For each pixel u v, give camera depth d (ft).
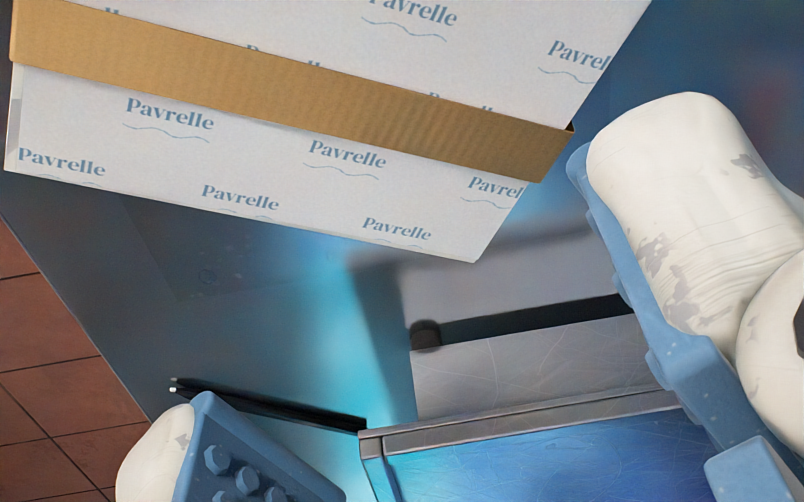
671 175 0.201
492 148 1.084
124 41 0.916
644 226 0.196
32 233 1.281
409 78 0.993
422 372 1.528
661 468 1.633
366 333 1.552
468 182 1.129
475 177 1.123
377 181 1.111
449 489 1.611
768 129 1.271
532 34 0.964
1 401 6.691
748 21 1.122
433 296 1.490
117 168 1.051
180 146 1.035
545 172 1.125
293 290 1.440
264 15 0.912
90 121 0.994
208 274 1.389
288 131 1.034
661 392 1.408
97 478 7.739
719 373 0.167
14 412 6.822
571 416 1.404
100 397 6.784
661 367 0.170
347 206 1.140
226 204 1.115
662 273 0.183
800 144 1.301
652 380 1.448
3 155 1.165
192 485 0.261
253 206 1.122
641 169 0.207
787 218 0.178
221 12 0.905
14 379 6.492
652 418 1.403
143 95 0.974
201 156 1.050
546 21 0.953
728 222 0.183
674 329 0.173
